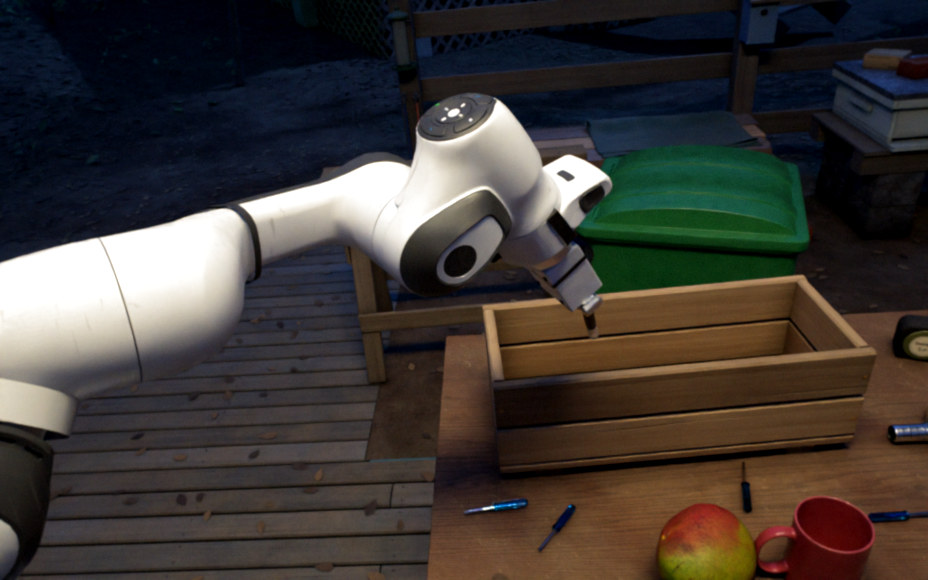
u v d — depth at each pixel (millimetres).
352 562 1812
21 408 423
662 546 777
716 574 743
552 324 1089
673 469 989
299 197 622
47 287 432
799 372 908
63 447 2311
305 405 2399
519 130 589
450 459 1046
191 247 485
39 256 451
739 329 1107
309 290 3076
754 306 1085
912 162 2825
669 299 1072
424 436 2194
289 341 2737
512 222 625
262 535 1915
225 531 1939
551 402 919
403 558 1806
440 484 1005
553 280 709
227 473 2135
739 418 947
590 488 972
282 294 3067
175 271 467
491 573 869
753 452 1002
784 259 1580
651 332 1109
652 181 1779
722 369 900
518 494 975
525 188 605
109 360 448
